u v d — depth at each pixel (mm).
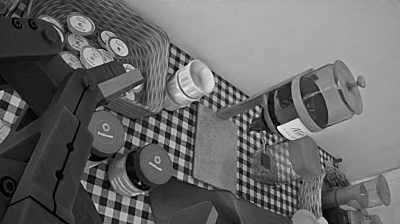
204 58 919
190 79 688
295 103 641
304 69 925
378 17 745
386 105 1034
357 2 718
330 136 1219
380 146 1261
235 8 768
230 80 990
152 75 730
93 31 668
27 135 88
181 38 861
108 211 583
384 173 1445
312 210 964
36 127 88
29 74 100
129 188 572
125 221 600
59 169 76
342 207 878
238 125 943
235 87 998
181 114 800
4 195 67
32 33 94
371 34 793
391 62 867
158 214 638
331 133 1201
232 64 931
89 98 106
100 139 507
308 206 983
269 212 714
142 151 556
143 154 555
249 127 770
